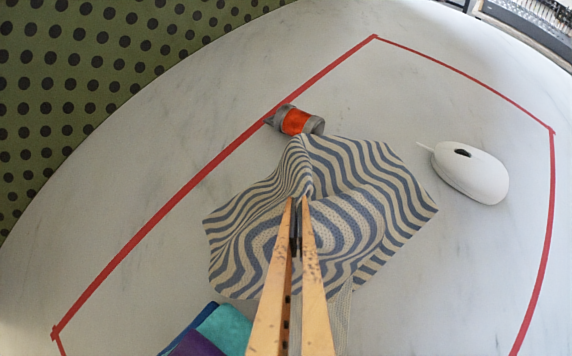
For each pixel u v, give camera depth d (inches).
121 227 10.37
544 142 9.52
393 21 18.83
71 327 7.41
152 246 9.64
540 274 6.06
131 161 12.80
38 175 12.68
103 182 12.27
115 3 11.36
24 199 12.06
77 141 14.76
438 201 9.03
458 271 7.31
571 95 11.51
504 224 7.79
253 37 19.16
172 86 16.60
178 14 15.82
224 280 6.36
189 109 14.51
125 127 14.86
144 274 8.92
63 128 13.20
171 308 8.04
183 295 8.32
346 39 17.09
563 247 6.19
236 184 10.87
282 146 11.71
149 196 11.18
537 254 6.58
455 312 6.51
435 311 6.73
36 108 10.55
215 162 11.73
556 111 10.70
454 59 14.66
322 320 2.01
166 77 17.67
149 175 11.95
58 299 8.25
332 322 7.20
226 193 10.67
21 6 5.94
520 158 9.32
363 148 9.99
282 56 16.48
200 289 8.42
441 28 17.89
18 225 11.58
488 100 11.92
